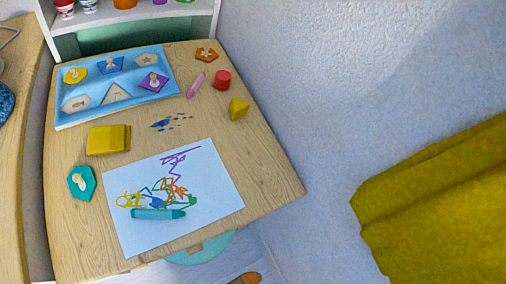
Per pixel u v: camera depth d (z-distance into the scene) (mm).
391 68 214
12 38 301
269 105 470
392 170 227
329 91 310
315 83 331
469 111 150
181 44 522
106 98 369
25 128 246
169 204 313
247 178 378
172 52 496
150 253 268
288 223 538
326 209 389
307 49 323
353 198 274
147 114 385
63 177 274
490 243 113
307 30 309
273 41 392
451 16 137
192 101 432
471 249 129
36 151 275
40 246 210
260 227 729
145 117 381
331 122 325
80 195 266
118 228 269
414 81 194
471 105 146
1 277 131
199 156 371
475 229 127
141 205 298
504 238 102
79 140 315
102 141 315
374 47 224
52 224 233
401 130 224
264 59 436
